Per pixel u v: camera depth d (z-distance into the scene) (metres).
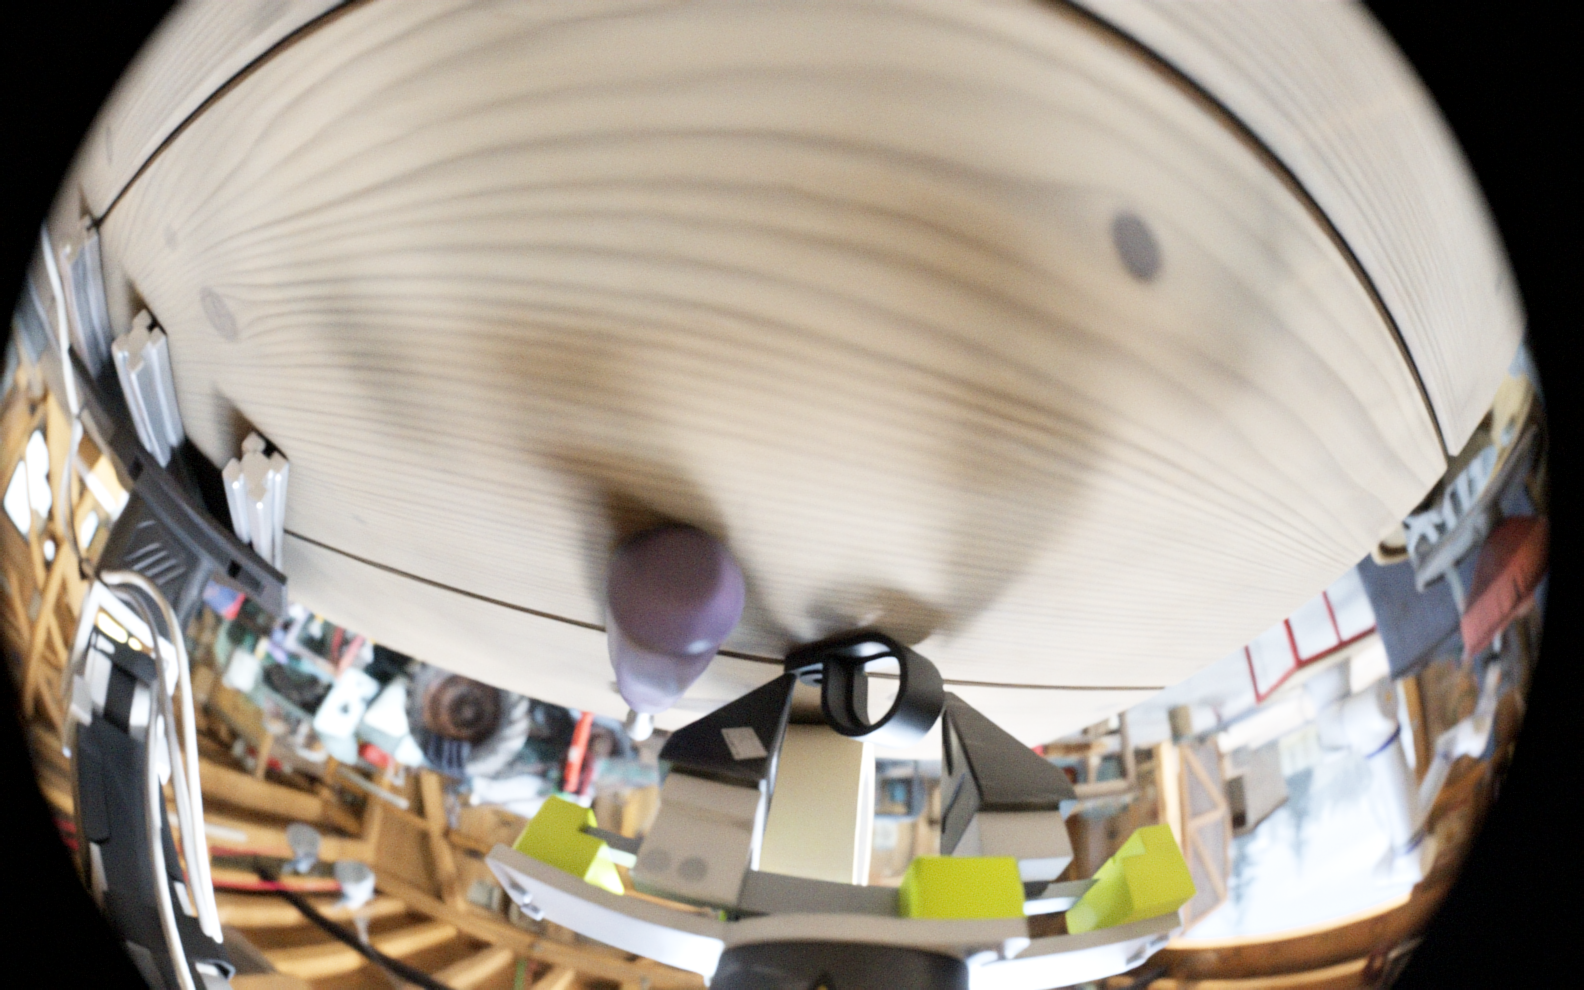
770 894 0.078
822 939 0.059
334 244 0.051
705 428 0.082
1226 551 0.091
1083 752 2.870
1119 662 0.152
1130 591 0.110
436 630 0.218
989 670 0.161
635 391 0.077
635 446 0.088
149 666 0.088
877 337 0.064
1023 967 0.058
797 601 0.129
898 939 0.057
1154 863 0.064
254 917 1.214
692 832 0.088
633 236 0.055
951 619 0.130
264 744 3.240
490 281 0.061
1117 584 0.108
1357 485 0.060
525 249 0.056
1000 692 0.183
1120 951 0.054
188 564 0.124
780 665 0.173
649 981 3.623
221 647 2.587
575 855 0.087
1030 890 0.078
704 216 0.052
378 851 4.138
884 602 0.125
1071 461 0.077
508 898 4.374
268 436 0.097
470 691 3.202
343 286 0.059
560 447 0.090
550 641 0.190
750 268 0.058
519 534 0.119
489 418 0.085
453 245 0.055
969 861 0.072
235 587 0.155
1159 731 4.197
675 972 4.128
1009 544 0.099
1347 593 1.539
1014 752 0.107
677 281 0.060
